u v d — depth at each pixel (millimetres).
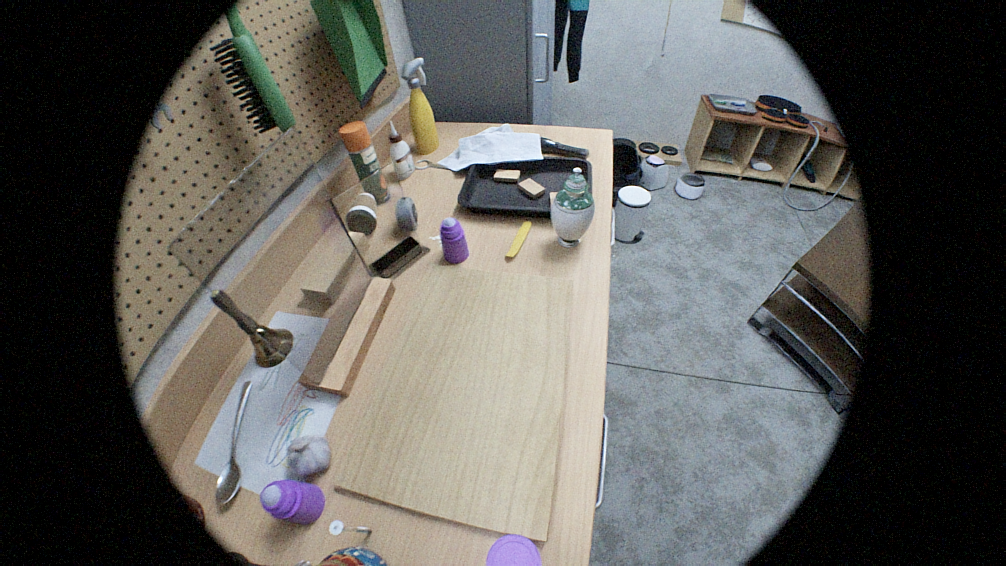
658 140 2522
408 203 697
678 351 1446
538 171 843
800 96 1923
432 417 458
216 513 386
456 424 449
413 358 519
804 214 1954
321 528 381
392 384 494
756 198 2082
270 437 461
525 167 845
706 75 2066
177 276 443
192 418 475
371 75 724
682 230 1933
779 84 1929
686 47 1973
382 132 908
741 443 1166
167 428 426
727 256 1776
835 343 1205
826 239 1221
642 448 1205
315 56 631
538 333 530
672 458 1169
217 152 476
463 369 501
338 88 718
